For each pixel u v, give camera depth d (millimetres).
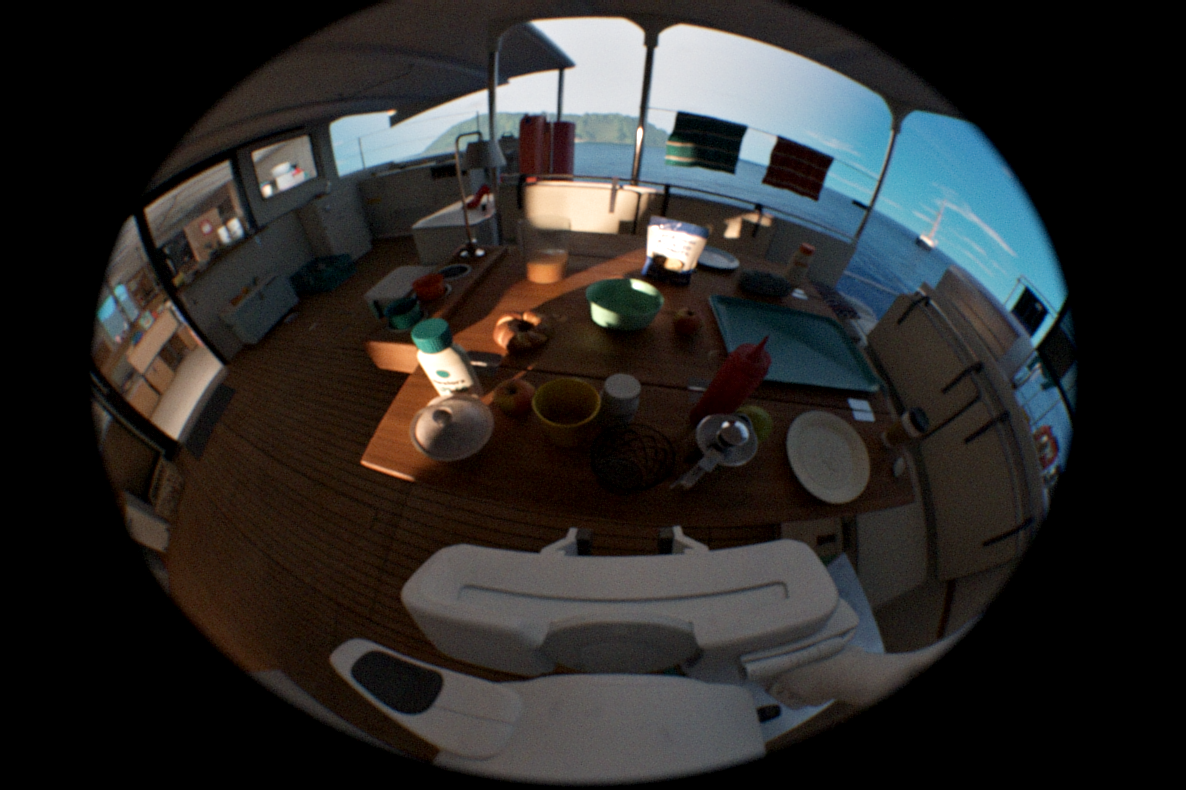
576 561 129
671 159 1041
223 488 734
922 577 297
